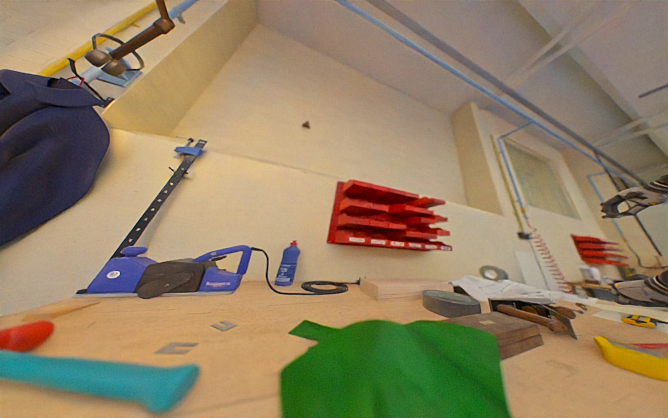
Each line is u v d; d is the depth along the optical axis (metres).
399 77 2.063
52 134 0.500
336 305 0.436
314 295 0.508
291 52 1.625
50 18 0.940
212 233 0.644
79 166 0.542
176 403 0.147
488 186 1.722
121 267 0.405
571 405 0.181
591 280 1.437
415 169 1.732
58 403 0.144
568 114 2.546
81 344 0.219
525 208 1.749
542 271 1.425
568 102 2.377
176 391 0.145
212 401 0.156
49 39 0.661
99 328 0.258
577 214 2.353
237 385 0.175
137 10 0.848
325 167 1.306
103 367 0.159
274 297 0.462
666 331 0.425
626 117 2.605
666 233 2.270
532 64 1.828
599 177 2.597
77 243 0.507
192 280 0.438
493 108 2.443
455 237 1.172
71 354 0.201
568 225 2.035
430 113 2.290
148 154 0.654
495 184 1.678
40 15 0.926
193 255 0.600
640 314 0.566
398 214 0.967
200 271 0.450
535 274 1.366
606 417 0.170
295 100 1.429
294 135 1.299
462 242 1.182
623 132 2.865
